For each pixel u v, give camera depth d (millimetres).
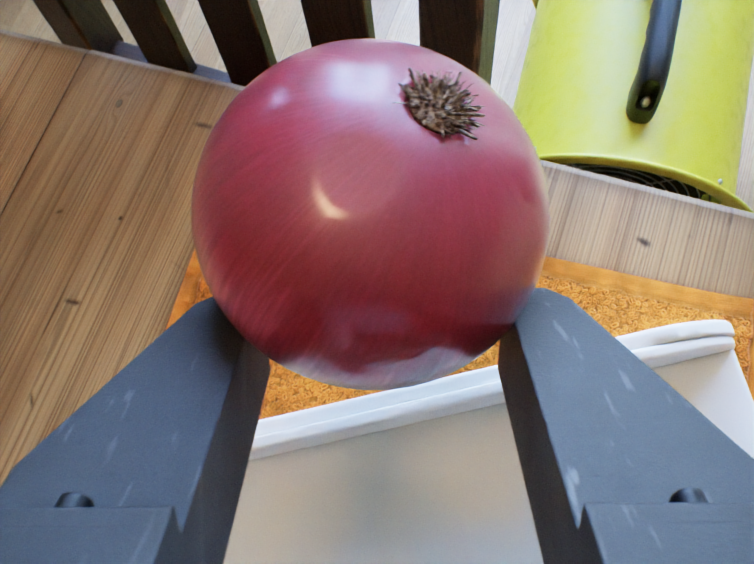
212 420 120
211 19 513
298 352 128
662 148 736
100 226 382
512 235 128
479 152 125
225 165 127
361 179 118
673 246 329
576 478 106
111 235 379
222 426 123
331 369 130
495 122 132
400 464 301
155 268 368
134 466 111
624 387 125
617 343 138
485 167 125
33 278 378
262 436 262
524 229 130
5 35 438
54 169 399
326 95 124
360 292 119
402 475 299
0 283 380
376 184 118
